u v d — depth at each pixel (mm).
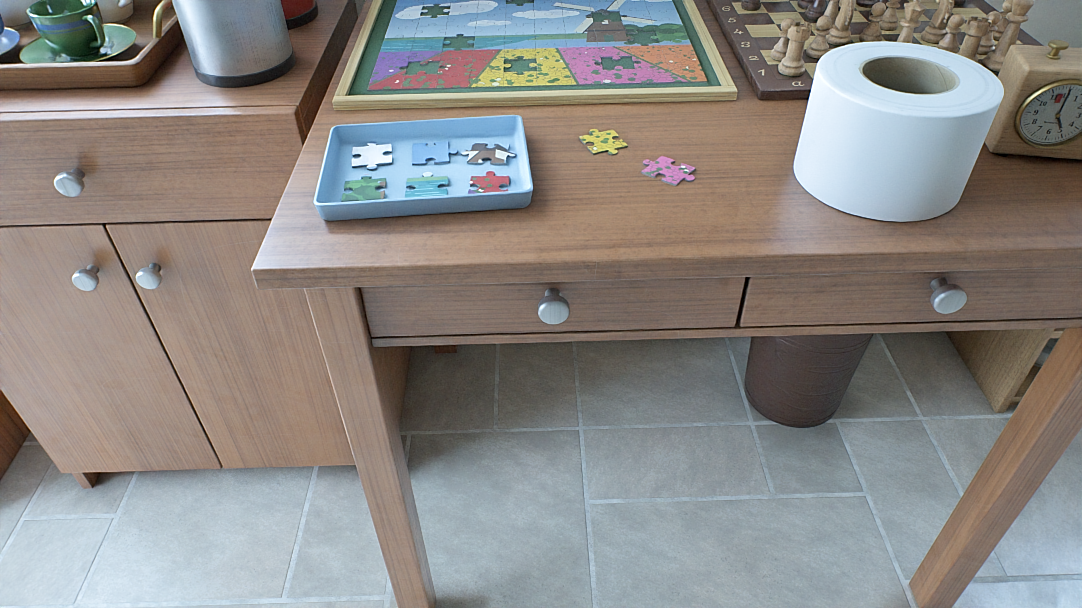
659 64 915
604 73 899
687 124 819
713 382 1524
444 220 689
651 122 823
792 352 1305
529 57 937
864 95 634
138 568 1235
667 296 736
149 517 1308
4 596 1202
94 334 1079
